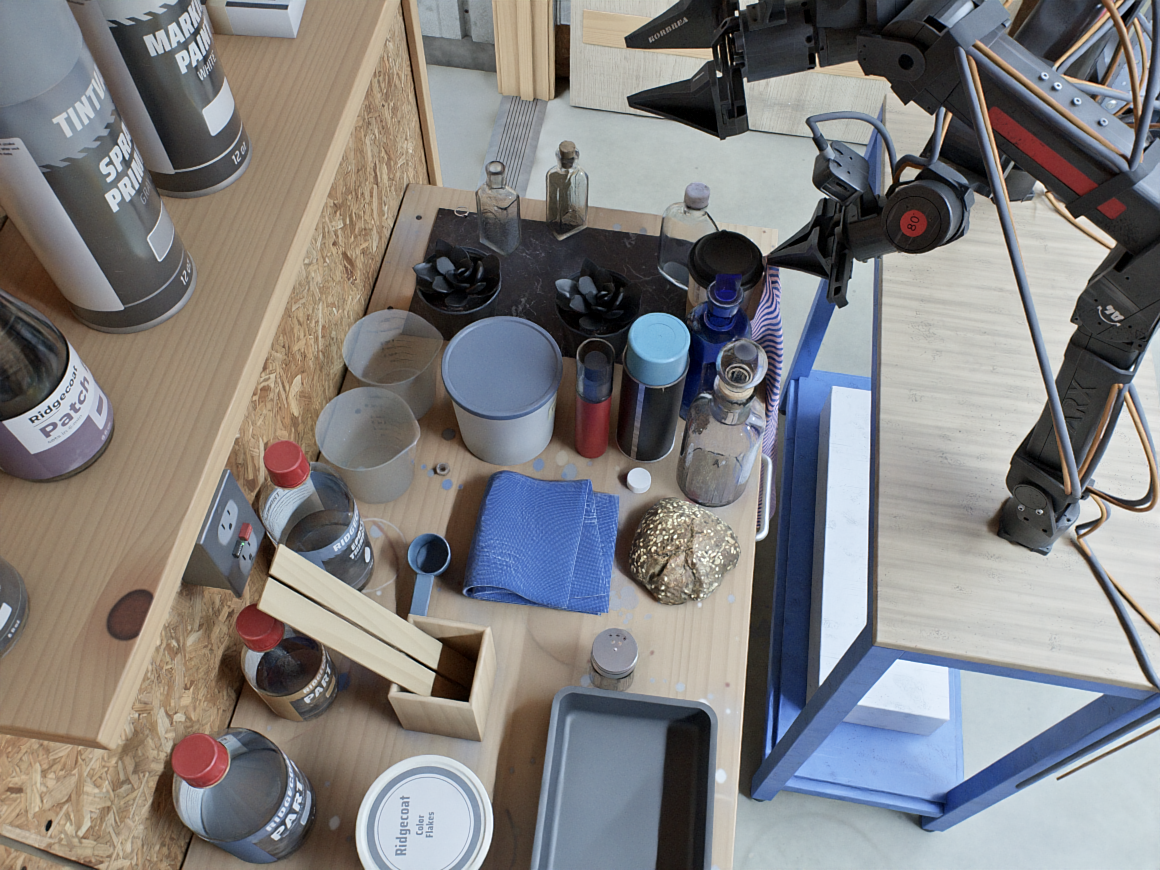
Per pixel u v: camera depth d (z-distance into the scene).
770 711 1.681
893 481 1.130
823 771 1.621
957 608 1.056
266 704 1.010
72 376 0.448
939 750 1.641
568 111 2.584
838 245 1.018
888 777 1.618
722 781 0.979
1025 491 1.004
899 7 0.799
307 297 1.053
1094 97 1.190
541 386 1.058
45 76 0.401
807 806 1.737
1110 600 1.063
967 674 1.858
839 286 0.995
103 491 0.479
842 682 1.163
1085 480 0.940
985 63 0.731
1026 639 1.040
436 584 1.076
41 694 0.431
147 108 0.518
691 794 0.968
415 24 1.263
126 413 0.501
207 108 0.536
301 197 0.575
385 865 0.852
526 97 2.588
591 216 1.343
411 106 1.343
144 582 0.456
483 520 1.074
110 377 0.511
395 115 1.276
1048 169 0.767
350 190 1.142
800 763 1.485
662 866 0.936
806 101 2.444
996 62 0.731
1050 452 0.966
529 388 1.056
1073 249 1.305
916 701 1.578
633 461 1.156
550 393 1.052
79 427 0.461
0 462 0.460
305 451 1.114
